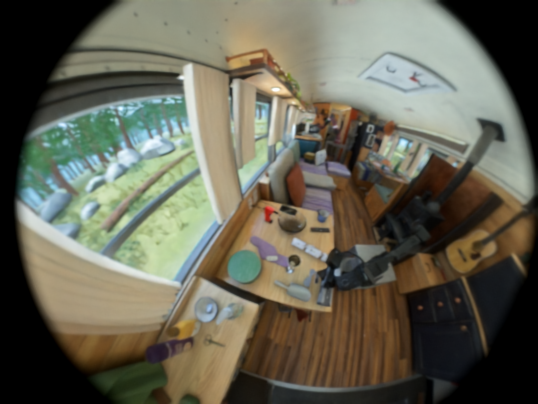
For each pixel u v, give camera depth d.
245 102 0.397
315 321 0.724
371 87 0.830
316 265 0.626
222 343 0.232
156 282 0.194
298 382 0.324
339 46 0.318
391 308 0.664
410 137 1.169
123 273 0.111
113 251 0.129
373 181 2.225
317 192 1.415
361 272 0.296
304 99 1.965
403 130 1.290
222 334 0.257
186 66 0.128
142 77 0.088
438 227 0.668
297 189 1.030
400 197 1.135
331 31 0.211
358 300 0.815
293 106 1.255
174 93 0.181
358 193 2.234
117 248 0.140
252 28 0.176
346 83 0.944
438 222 0.601
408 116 0.973
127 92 0.081
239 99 0.346
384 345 0.416
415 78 0.301
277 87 0.487
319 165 2.097
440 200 0.574
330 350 0.509
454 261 0.358
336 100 2.114
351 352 0.458
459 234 0.382
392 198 1.206
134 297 0.128
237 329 0.280
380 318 0.625
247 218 0.897
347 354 0.452
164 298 0.209
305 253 0.689
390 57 0.245
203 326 0.265
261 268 0.575
